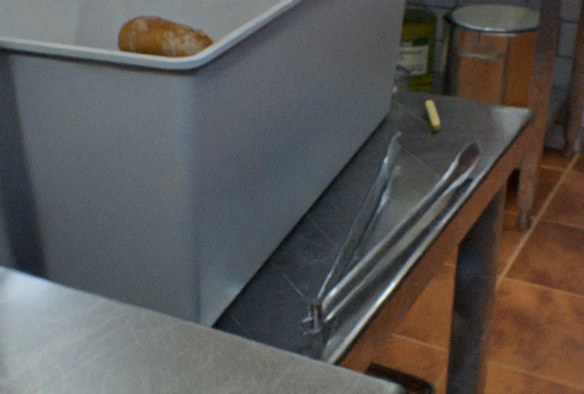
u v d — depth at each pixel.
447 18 2.515
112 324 0.375
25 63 0.533
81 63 0.519
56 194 0.573
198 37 0.953
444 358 1.867
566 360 1.863
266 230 0.677
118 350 0.359
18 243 0.606
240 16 1.009
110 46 1.057
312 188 0.766
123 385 0.340
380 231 0.743
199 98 0.515
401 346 1.904
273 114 0.636
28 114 0.551
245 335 0.613
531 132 0.988
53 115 0.544
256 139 0.615
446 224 0.760
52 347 0.361
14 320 0.379
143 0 1.045
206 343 0.363
